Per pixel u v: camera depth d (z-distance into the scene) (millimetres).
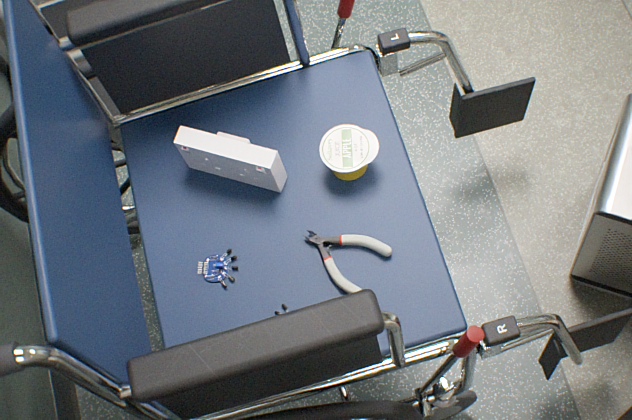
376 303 947
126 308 1115
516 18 1945
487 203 1787
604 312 1672
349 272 1223
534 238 1746
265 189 1287
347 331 936
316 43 1981
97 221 1100
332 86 1339
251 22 1242
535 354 1659
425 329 1180
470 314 1704
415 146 1854
